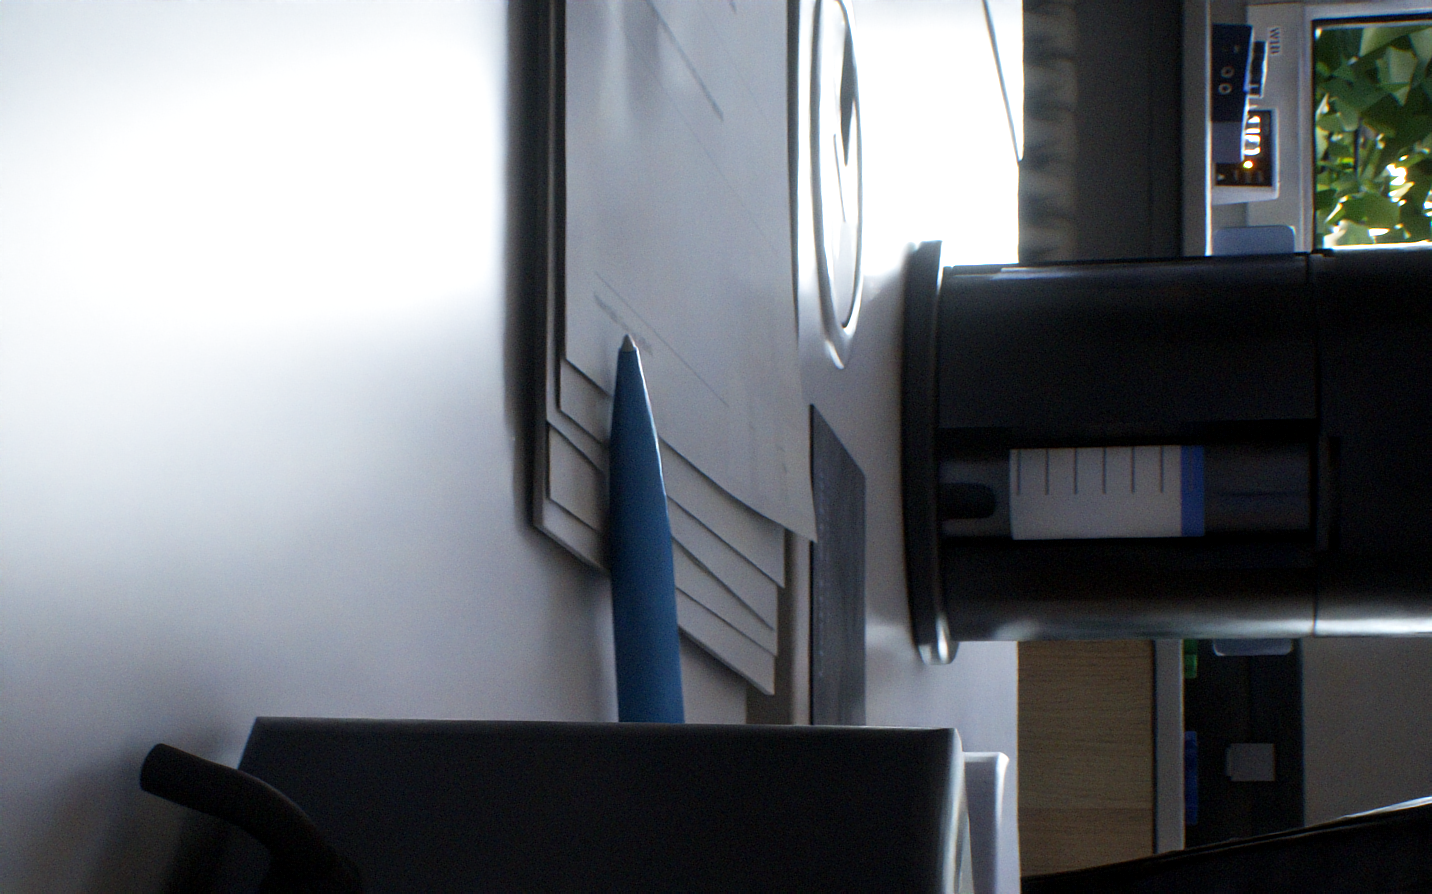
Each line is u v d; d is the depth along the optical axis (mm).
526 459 410
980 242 1187
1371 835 1975
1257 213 3602
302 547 307
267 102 296
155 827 263
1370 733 3285
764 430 576
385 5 340
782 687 626
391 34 343
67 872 242
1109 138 3424
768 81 596
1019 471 860
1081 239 3415
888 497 820
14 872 231
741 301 558
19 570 233
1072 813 2898
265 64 296
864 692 749
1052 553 871
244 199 289
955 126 1063
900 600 852
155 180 264
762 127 587
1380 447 838
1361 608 866
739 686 602
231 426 284
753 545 574
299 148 307
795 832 258
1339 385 840
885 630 810
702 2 521
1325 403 840
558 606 430
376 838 263
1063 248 3306
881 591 800
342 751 273
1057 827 2899
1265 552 859
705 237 520
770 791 263
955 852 260
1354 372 841
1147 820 2884
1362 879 1969
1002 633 898
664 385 480
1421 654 3286
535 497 408
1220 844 2004
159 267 265
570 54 414
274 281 298
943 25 1013
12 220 232
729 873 255
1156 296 864
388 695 339
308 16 311
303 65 309
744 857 257
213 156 280
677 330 492
